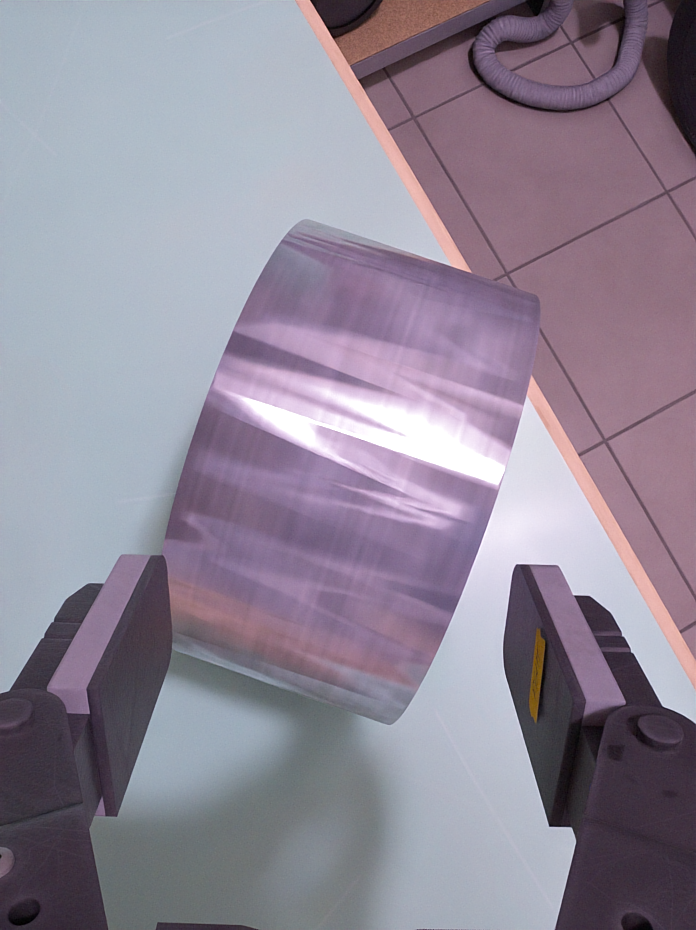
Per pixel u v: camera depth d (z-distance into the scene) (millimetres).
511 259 1180
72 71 261
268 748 232
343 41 1116
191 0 265
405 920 226
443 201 1191
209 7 265
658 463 1142
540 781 108
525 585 120
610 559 241
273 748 232
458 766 232
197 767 231
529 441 246
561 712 99
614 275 1180
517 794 232
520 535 242
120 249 252
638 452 1143
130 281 251
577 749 97
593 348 1164
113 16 264
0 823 73
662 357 1164
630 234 1189
